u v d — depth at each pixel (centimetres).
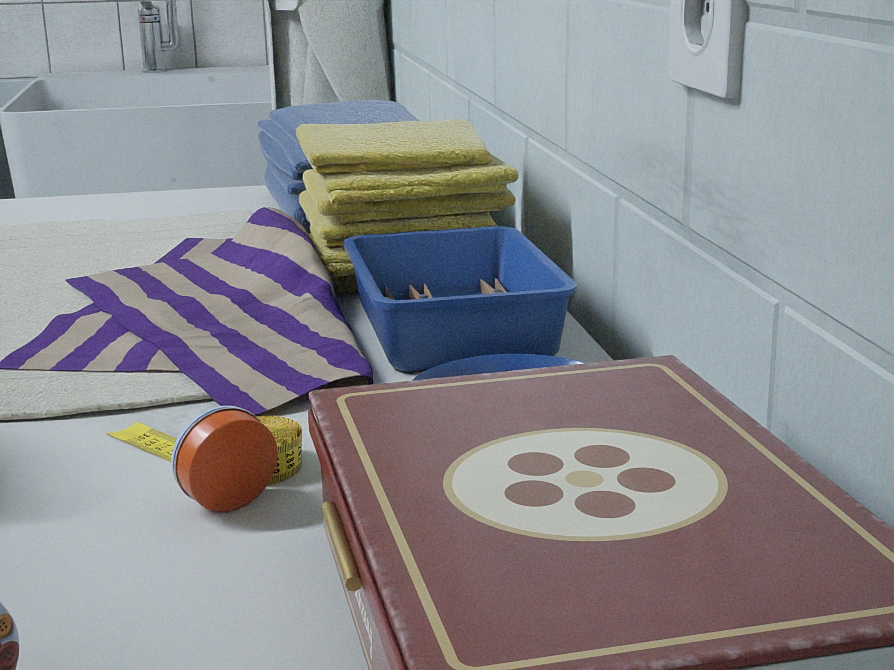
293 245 93.2
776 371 60.5
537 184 103.6
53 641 49.5
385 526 43.3
